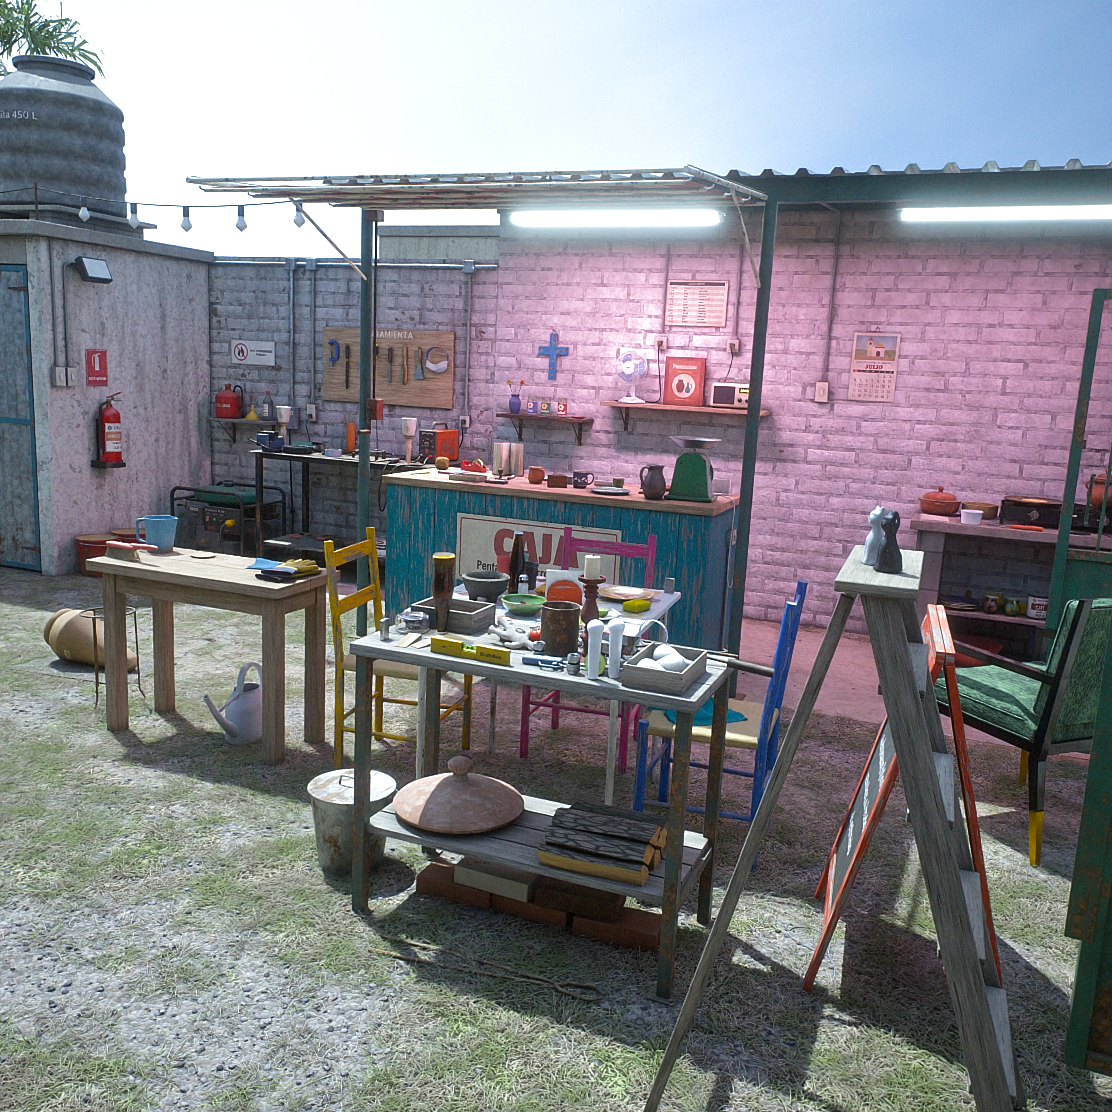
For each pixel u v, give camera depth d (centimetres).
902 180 435.3
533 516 534.0
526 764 403.3
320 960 268.1
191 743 408.5
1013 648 605.7
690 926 293.1
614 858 265.2
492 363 704.2
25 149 682.6
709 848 288.3
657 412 665.4
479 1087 222.8
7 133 682.4
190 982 254.1
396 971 264.9
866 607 182.5
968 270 584.5
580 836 267.0
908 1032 248.7
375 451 750.1
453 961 268.0
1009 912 309.1
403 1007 250.5
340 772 326.2
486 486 539.5
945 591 615.2
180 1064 226.7
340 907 293.1
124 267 706.8
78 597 631.8
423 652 271.0
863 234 602.5
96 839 327.6
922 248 591.8
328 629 582.1
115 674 412.9
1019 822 370.6
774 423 638.2
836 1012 257.3
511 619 331.0
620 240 657.8
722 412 629.2
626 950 279.4
